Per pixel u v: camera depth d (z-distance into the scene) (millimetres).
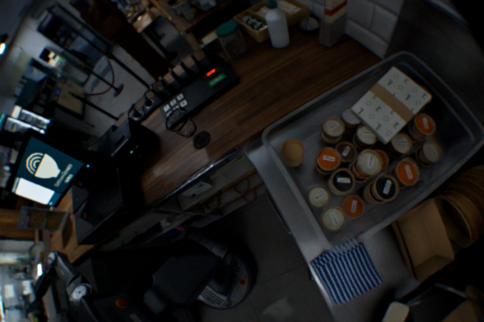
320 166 407
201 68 616
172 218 1060
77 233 686
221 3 840
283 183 512
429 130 273
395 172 306
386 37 323
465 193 203
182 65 577
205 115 621
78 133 603
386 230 366
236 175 842
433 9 145
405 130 342
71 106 3216
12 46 2308
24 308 1120
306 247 449
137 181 688
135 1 2495
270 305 1221
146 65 1522
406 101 291
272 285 1253
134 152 640
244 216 1462
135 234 893
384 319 283
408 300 295
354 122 393
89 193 675
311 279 490
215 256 788
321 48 485
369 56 409
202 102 613
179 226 1414
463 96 196
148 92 821
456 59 167
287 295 1190
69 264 632
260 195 1329
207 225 1583
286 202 498
